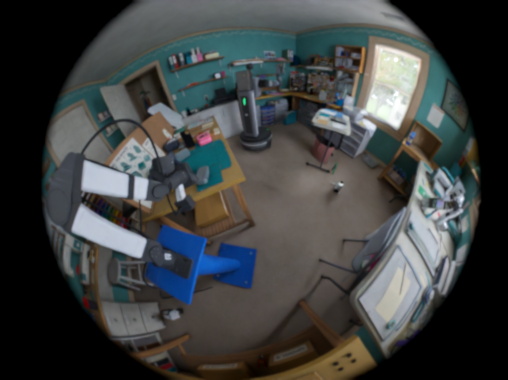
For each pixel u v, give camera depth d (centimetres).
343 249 89.3
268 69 208.8
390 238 28.1
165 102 278.9
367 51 72.6
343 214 113.3
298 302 65.6
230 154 69.0
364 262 45.2
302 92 234.4
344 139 169.0
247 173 169.0
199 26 77.9
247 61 165.8
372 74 94.9
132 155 44.6
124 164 37.3
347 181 142.4
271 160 183.3
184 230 72.8
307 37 137.1
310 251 94.5
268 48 168.8
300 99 245.0
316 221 113.3
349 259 81.5
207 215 96.2
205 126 109.4
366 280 25.0
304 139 219.1
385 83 85.9
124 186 15.7
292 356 19.8
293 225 113.9
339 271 76.7
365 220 103.1
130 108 121.6
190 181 40.7
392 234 28.6
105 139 85.5
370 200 117.8
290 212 123.9
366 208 112.1
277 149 201.9
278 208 128.6
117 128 109.8
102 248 45.9
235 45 144.7
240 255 97.4
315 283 74.4
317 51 147.2
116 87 71.3
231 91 218.6
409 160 98.9
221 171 59.7
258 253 98.8
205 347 33.0
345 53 106.1
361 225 100.6
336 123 109.5
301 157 182.7
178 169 38.8
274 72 218.8
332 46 114.7
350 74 127.0
